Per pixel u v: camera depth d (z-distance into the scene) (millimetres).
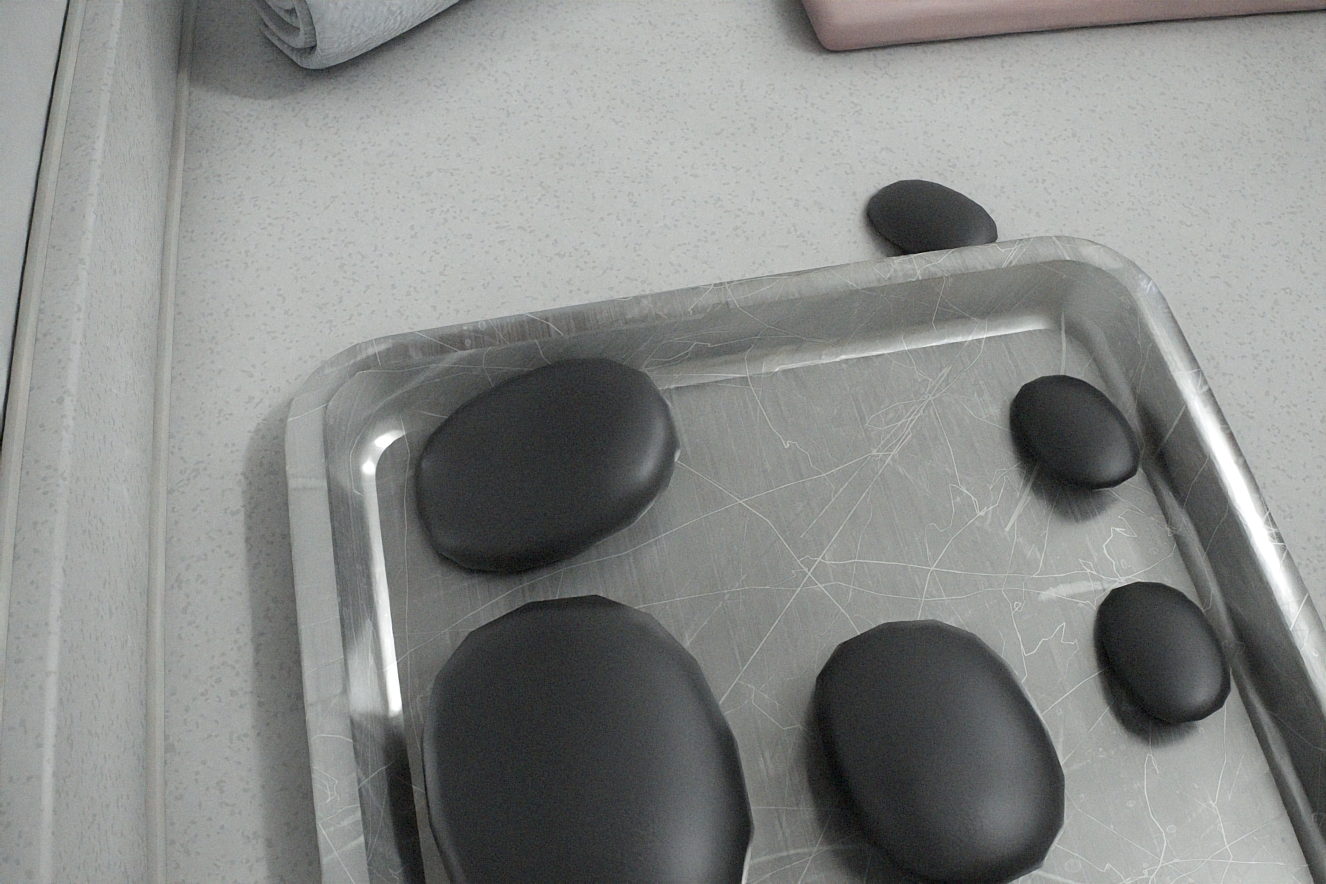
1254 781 301
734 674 316
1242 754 305
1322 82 441
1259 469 353
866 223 398
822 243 394
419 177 406
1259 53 448
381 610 322
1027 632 322
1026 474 347
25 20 325
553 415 328
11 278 300
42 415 286
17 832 235
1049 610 326
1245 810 297
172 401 360
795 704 312
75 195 322
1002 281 364
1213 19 457
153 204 380
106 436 310
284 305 379
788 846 293
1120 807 298
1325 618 329
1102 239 397
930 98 429
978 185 408
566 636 295
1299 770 298
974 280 362
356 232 394
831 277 358
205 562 334
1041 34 448
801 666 317
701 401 358
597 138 416
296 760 306
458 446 331
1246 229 401
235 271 386
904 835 275
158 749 304
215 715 312
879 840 277
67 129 335
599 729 280
